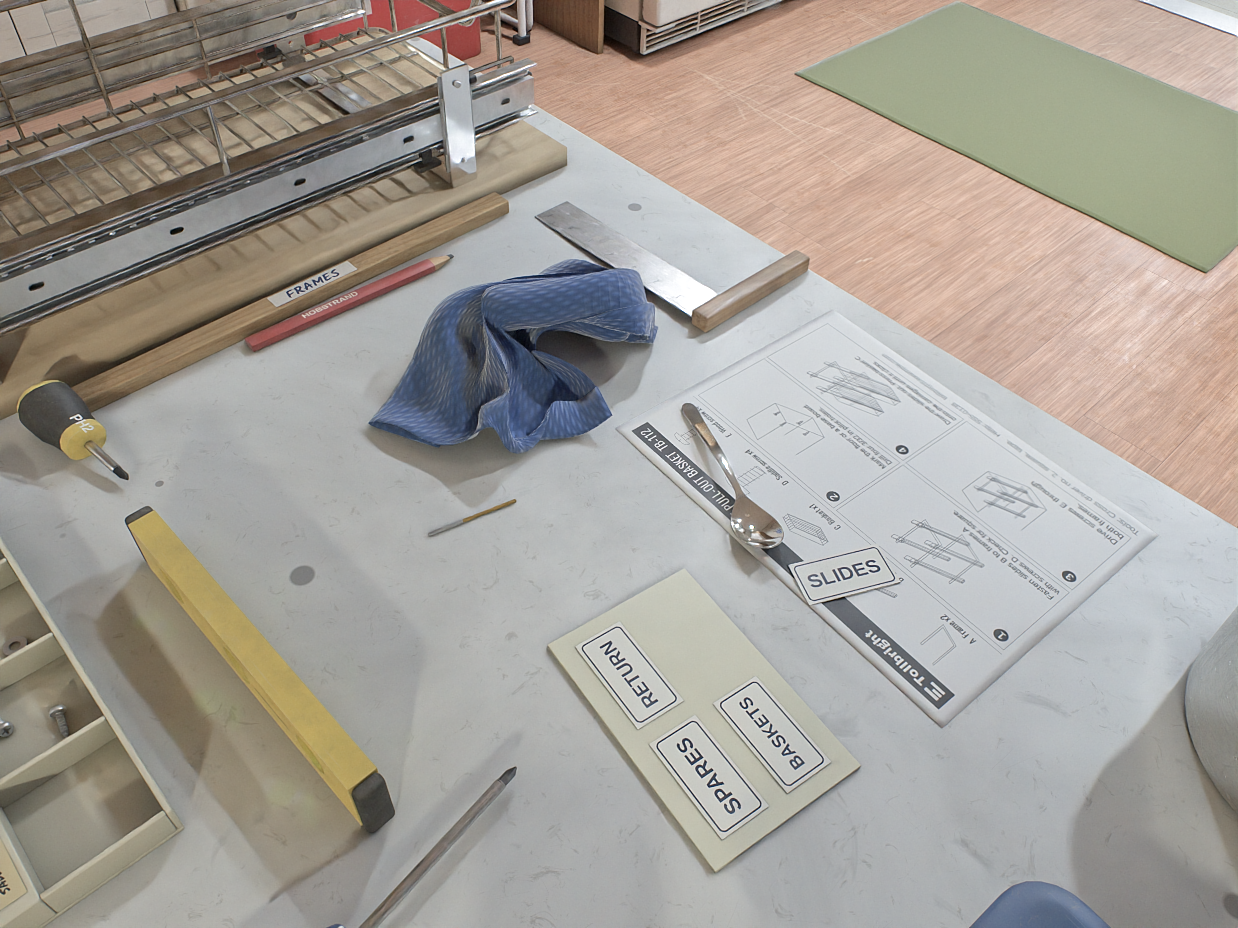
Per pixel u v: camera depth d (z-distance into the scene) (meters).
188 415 0.662
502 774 0.491
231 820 0.478
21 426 0.650
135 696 0.521
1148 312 1.981
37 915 0.434
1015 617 0.574
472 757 0.504
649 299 0.764
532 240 0.811
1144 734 0.526
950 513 0.626
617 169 0.889
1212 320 1.971
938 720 0.527
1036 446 0.670
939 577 0.592
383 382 0.690
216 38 0.883
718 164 2.303
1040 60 2.726
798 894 0.464
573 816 0.485
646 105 2.482
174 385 0.681
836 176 2.286
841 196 2.229
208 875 0.460
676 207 0.851
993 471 0.652
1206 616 0.580
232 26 0.887
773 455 0.655
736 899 0.461
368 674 0.535
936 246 2.110
